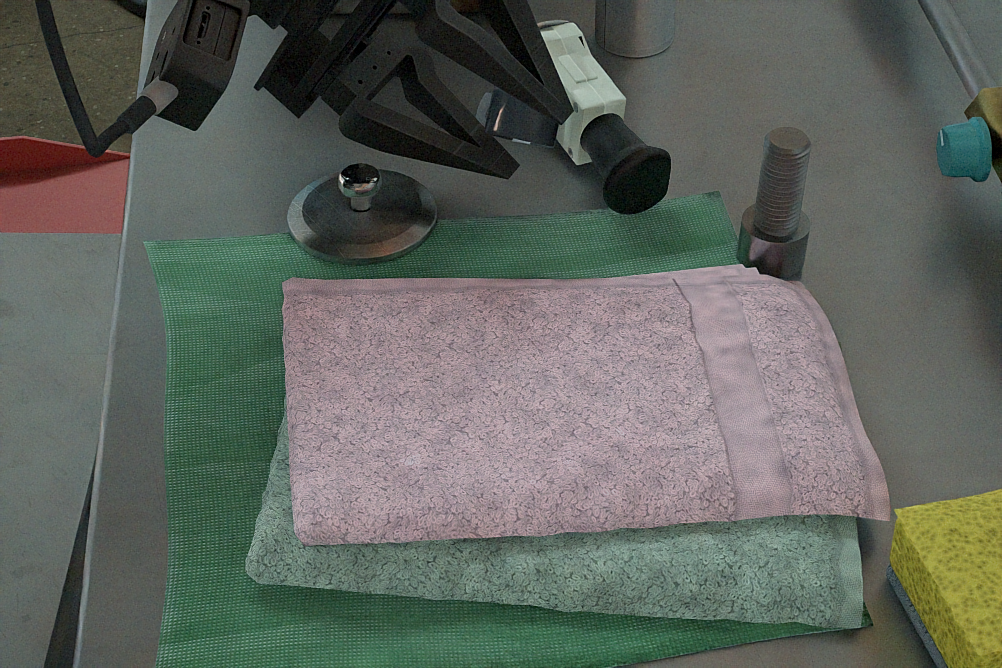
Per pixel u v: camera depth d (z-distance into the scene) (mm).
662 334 824
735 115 988
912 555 736
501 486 763
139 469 815
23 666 915
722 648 744
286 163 963
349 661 739
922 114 987
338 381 806
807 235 889
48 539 972
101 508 799
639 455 774
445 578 753
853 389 845
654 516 761
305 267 904
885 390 844
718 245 912
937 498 798
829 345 829
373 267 903
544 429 785
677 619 752
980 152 894
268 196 944
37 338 1078
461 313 835
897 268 902
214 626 752
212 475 810
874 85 1005
